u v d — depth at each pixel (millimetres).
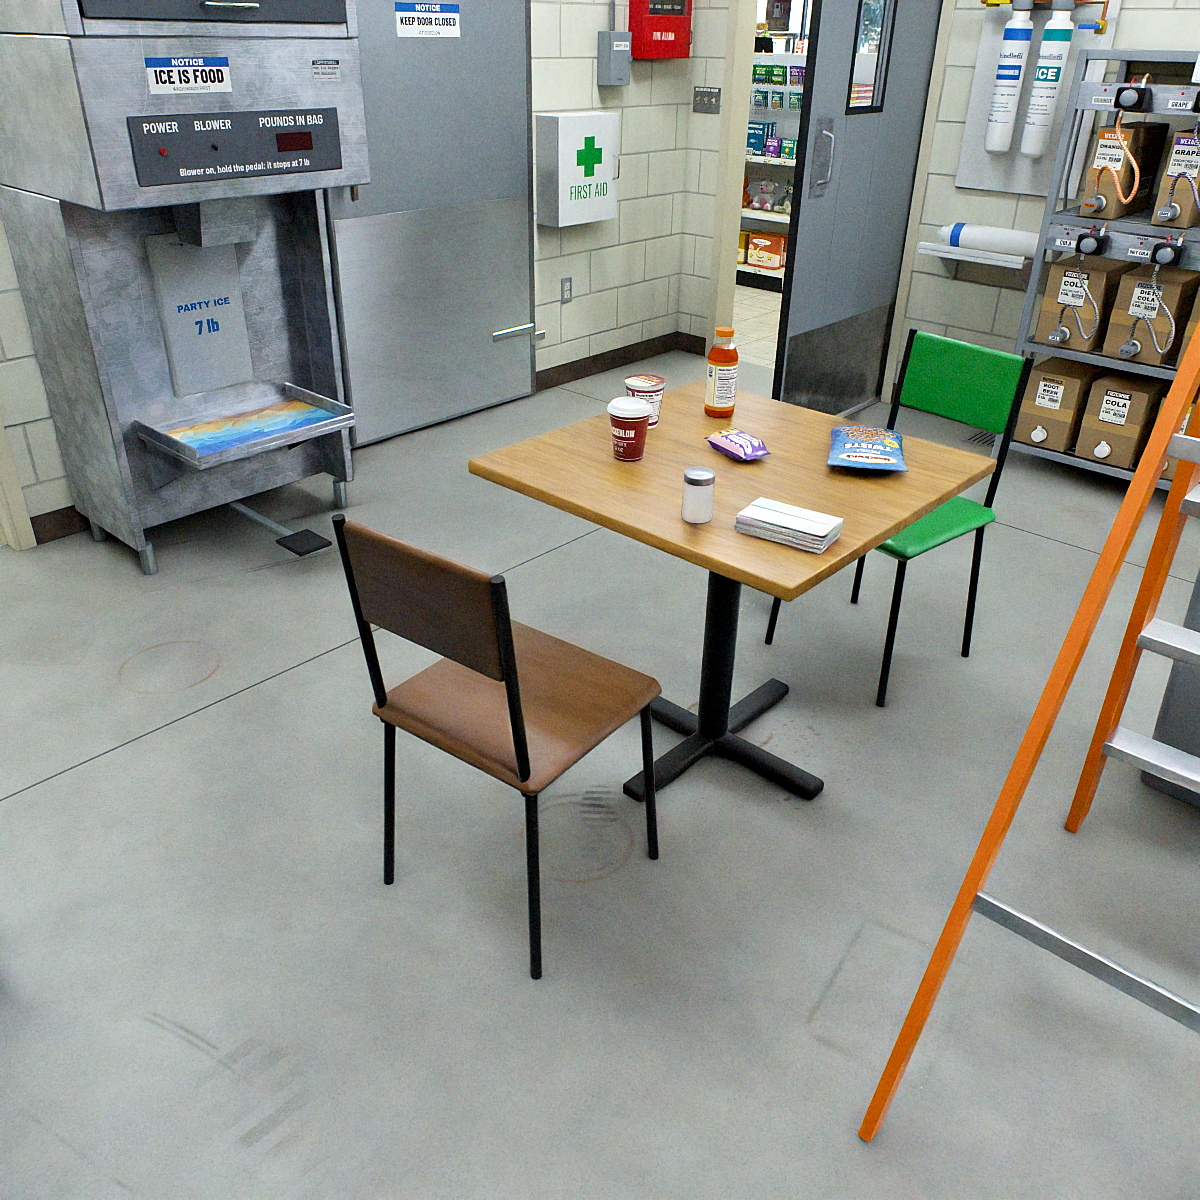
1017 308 4285
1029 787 2376
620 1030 1781
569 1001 1833
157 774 2366
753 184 7110
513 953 1926
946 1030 1792
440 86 3893
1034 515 3728
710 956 1927
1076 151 3911
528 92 4253
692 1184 1545
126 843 2166
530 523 3598
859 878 2111
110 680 2700
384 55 3678
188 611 3023
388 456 4136
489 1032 1773
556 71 4329
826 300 4213
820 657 2856
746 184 6906
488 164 4185
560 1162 1572
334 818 2245
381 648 2861
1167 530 1679
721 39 4774
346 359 3997
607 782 2367
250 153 2703
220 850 2153
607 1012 1813
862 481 2060
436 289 4202
